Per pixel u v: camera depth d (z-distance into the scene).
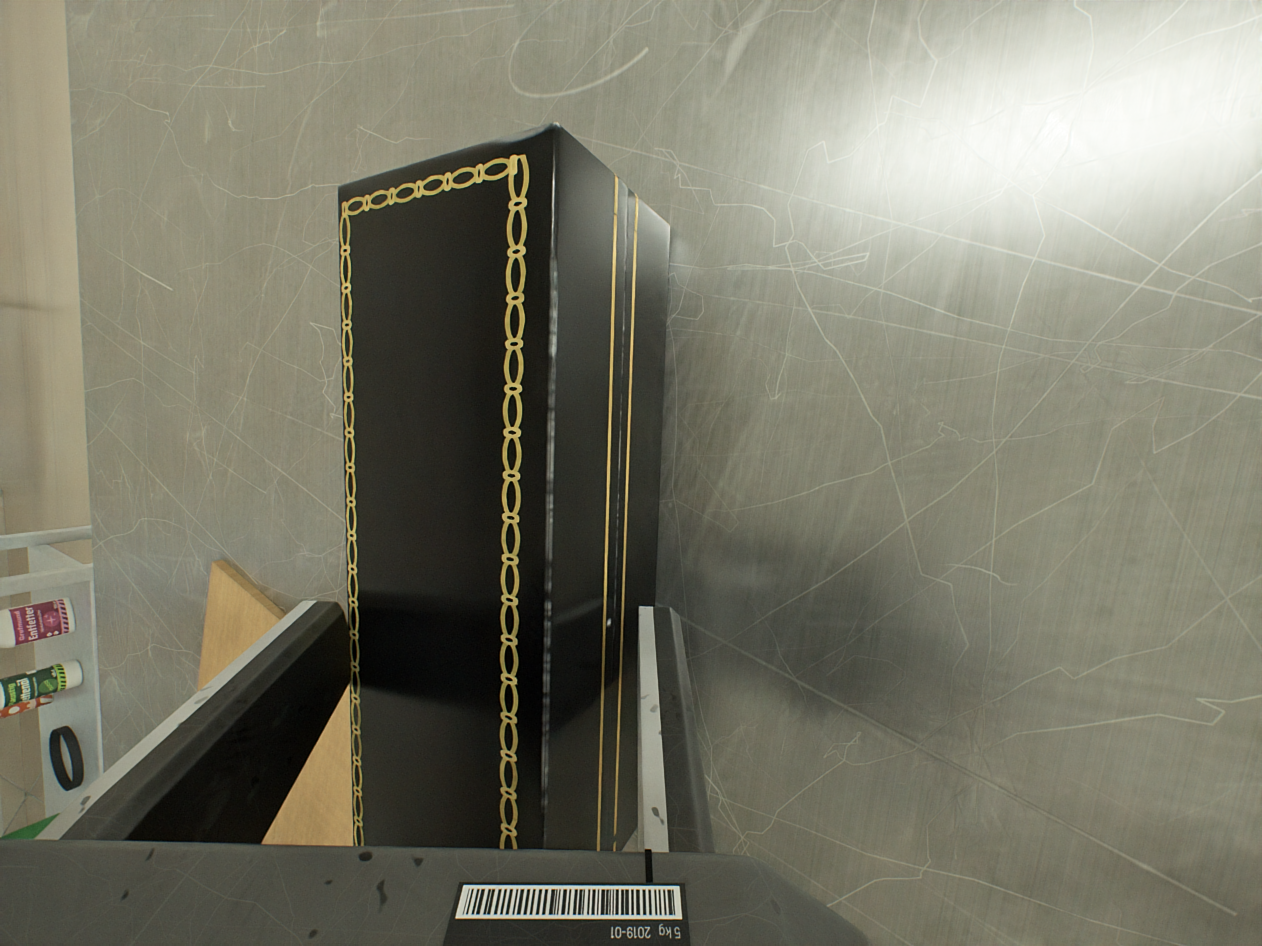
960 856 0.105
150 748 0.076
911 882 0.109
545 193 0.084
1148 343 0.086
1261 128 0.078
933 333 0.100
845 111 0.104
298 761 0.100
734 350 0.118
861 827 0.113
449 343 0.095
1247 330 0.080
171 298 0.239
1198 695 0.086
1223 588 0.084
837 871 0.116
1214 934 0.087
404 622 0.107
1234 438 0.082
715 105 0.116
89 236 0.276
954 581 0.101
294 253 0.193
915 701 0.106
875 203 0.103
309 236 0.188
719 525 0.123
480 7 0.144
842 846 0.115
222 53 0.205
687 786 0.071
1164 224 0.084
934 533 0.102
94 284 0.278
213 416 0.230
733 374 0.119
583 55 0.130
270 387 0.207
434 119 0.155
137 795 0.069
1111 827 0.093
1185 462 0.085
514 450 0.090
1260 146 0.078
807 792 0.118
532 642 0.092
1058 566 0.094
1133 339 0.087
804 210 0.109
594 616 0.104
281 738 0.095
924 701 0.105
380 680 0.113
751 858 0.052
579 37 0.131
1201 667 0.086
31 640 1.191
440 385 0.097
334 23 0.173
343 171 0.177
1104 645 0.091
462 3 0.147
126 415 0.272
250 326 0.210
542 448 0.088
